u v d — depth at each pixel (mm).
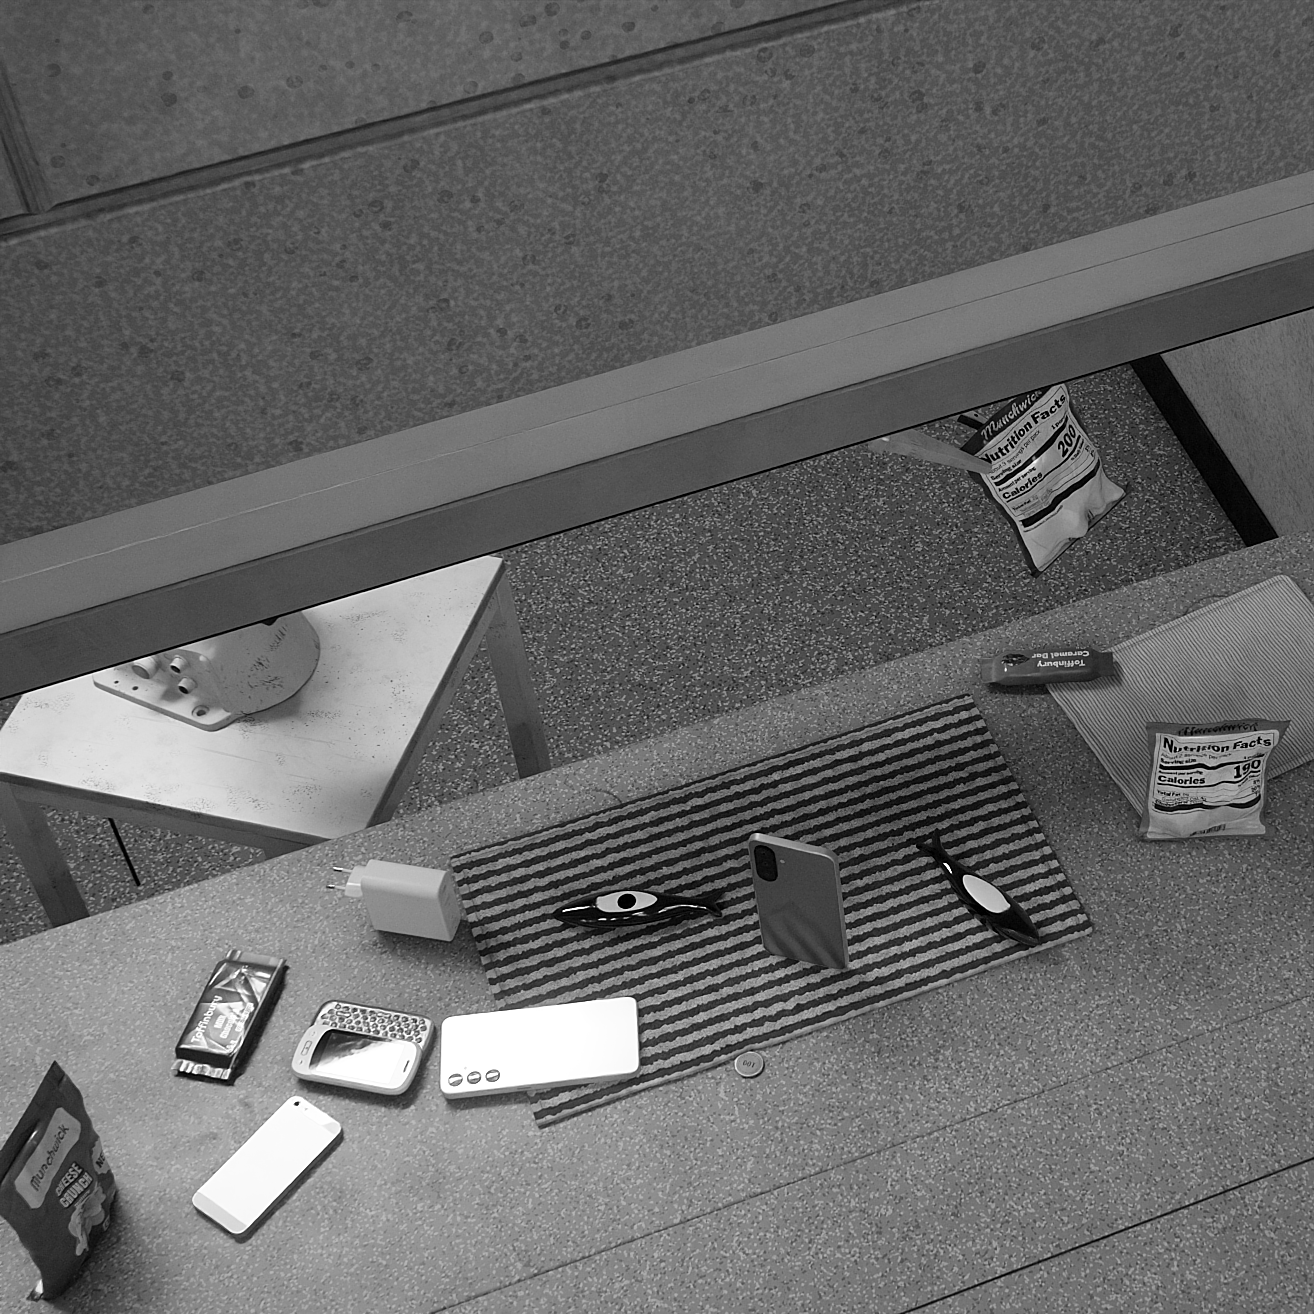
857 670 3809
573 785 2520
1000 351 1678
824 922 2320
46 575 1521
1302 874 2430
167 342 1245
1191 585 2665
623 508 1649
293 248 1236
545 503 1622
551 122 1241
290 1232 2219
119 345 1236
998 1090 2290
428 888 2354
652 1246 2201
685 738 2554
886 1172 2241
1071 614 2644
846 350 1633
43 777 2626
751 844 2267
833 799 2495
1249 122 1406
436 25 1184
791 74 1274
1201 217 1668
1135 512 3997
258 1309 2174
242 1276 2194
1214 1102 2276
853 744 2538
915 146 1332
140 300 1224
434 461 1571
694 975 2370
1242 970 2363
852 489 4044
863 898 2420
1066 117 1356
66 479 1278
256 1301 2178
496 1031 2326
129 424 1269
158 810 2608
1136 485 4034
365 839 2485
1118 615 2641
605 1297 2172
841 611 3883
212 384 1271
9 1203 2088
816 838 2466
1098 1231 2199
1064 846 2458
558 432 1591
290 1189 2244
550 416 1580
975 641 2624
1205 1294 2160
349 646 2728
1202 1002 2343
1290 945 2379
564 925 2409
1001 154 1357
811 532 3988
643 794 2511
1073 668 2567
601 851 2462
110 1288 2190
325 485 1552
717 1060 2311
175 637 1584
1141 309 1699
